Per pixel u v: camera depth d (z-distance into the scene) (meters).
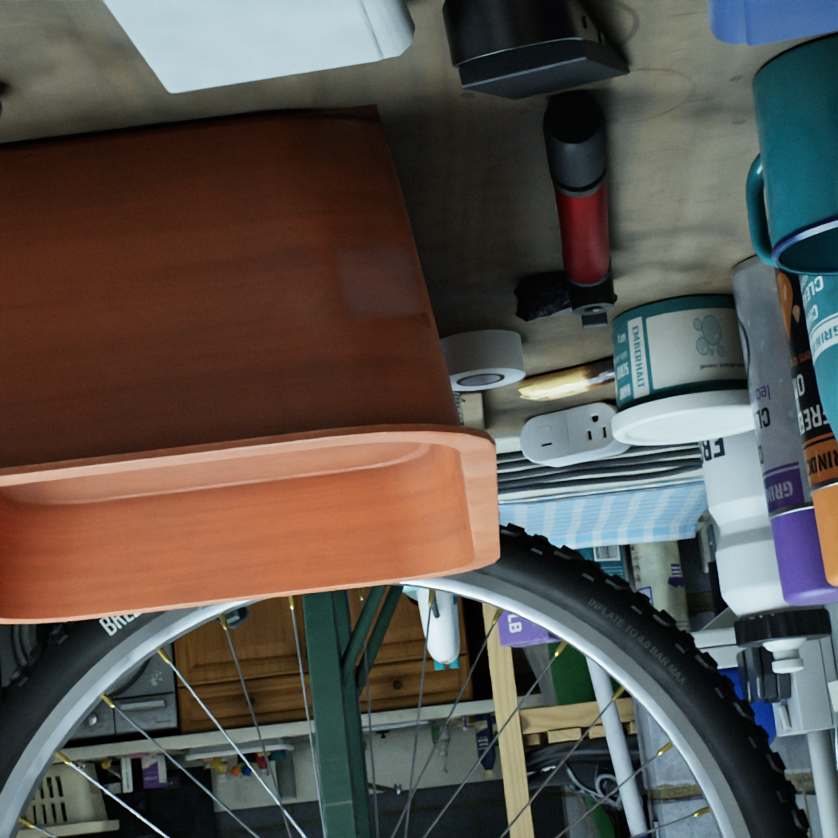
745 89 0.785
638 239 0.986
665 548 2.146
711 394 1.088
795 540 1.009
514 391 1.323
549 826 6.562
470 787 6.605
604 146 0.781
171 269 0.725
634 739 2.472
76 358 0.715
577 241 0.893
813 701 1.503
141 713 6.113
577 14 0.653
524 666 6.686
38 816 6.107
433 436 0.702
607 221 0.895
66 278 0.726
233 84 0.718
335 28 0.626
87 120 0.737
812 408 0.942
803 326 0.949
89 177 0.740
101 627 1.297
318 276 0.721
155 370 0.711
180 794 6.508
